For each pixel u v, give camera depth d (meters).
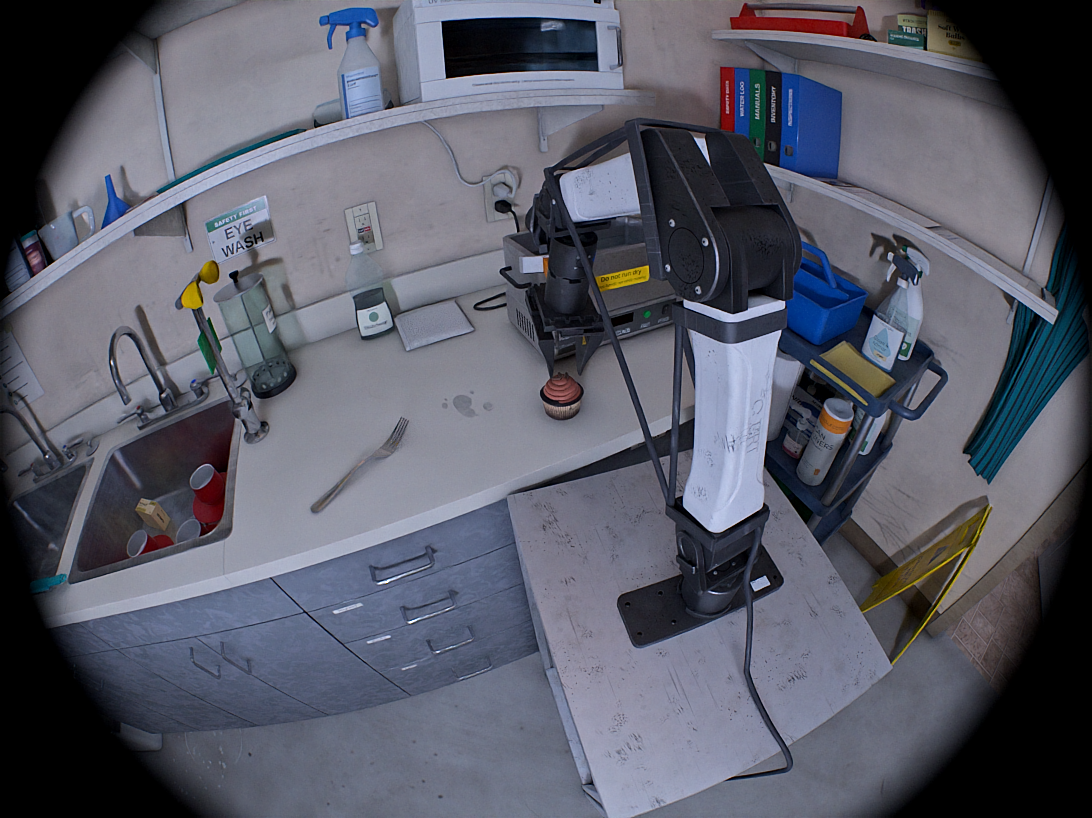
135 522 0.663
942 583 0.890
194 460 0.789
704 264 0.254
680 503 0.392
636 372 0.765
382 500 0.570
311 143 0.491
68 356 0.572
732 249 0.244
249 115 0.595
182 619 0.480
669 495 0.395
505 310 0.972
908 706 0.735
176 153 0.545
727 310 0.264
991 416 0.662
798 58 0.853
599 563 0.501
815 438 0.958
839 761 0.688
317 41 0.570
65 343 0.554
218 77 0.503
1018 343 0.569
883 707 0.776
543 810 0.756
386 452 0.640
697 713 0.336
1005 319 0.599
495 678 1.118
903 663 0.872
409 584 0.668
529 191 0.994
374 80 0.513
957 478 0.839
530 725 0.989
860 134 0.835
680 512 0.395
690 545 0.378
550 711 1.024
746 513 0.354
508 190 0.920
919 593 0.989
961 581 0.807
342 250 0.873
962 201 0.618
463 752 0.913
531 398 0.726
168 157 0.531
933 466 0.932
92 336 0.603
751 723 0.313
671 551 0.505
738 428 0.309
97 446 0.658
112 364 0.513
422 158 0.839
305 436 0.679
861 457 1.067
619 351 0.416
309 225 0.804
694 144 0.251
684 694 0.357
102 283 0.570
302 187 0.750
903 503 1.068
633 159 0.271
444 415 0.704
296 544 0.506
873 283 1.017
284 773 0.749
